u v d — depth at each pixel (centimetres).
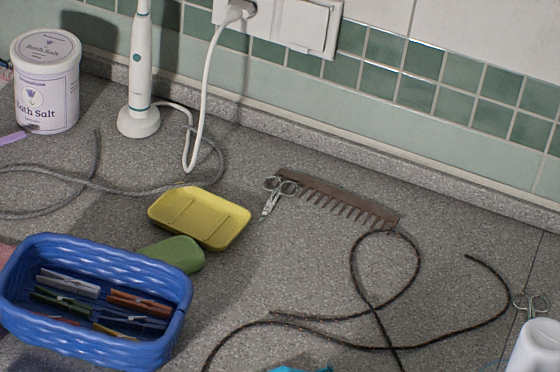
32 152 135.4
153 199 131.0
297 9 130.1
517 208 134.2
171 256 120.7
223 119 145.0
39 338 109.0
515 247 131.5
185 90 144.5
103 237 125.0
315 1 129.2
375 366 114.3
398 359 114.9
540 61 123.0
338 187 136.6
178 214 128.4
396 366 114.6
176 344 113.7
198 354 113.0
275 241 127.7
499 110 129.1
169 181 133.9
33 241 115.0
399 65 131.1
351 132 139.7
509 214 135.2
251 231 128.6
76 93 137.8
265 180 135.3
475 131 132.2
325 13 128.9
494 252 130.3
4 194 128.7
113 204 129.5
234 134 142.7
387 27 128.7
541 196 133.8
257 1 132.5
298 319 118.4
